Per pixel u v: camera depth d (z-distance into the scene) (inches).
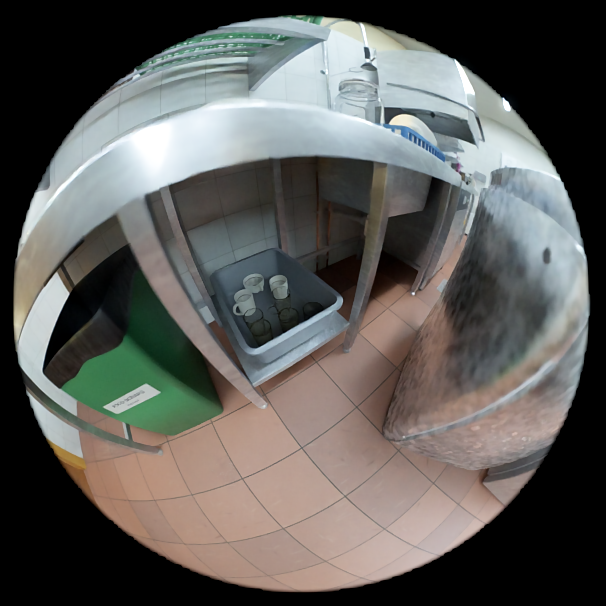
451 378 11.40
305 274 30.03
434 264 38.54
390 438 20.14
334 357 34.79
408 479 15.89
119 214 4.39
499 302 7.38
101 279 15.12
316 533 10.64
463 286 15.21
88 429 5.97
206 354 12.78
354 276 52.73
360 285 23.22
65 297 12.41
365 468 19.27
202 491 15.22
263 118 4.55
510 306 5.96
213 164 4.98
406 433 16.05
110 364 8.87
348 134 6.83
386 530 8.65
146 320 14.75
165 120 2.52
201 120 3.38
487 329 8.34
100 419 18.12
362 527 10.50
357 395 28.90
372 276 21.71
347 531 10.33
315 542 8.96
